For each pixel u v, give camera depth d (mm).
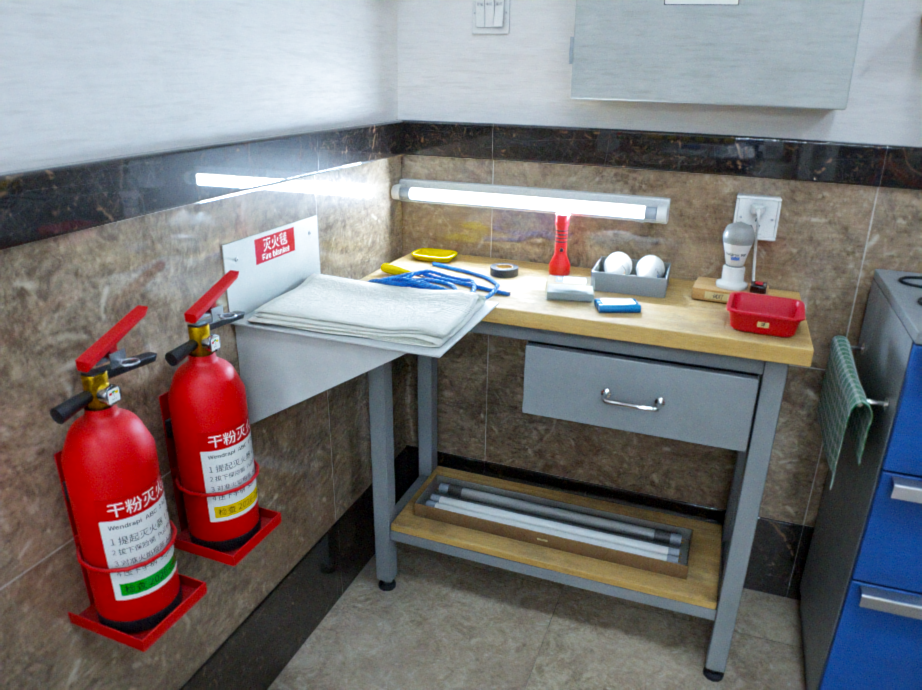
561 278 1381
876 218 1361
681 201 1484
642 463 1722
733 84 1250
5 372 788
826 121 1353
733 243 1332
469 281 1438
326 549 1583
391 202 1656
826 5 1157
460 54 1566
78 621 910
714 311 1315
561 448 1789
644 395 1290
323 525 1565
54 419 785
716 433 1265
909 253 1360
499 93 1565
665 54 1274
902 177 1312
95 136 881
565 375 1334
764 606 1671
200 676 1203
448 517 1637
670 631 1594
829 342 1471
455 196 1590
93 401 820
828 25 1166
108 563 856
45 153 818
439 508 1660
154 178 947
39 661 882
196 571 1165
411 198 1637
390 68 1596
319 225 1376
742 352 1180
